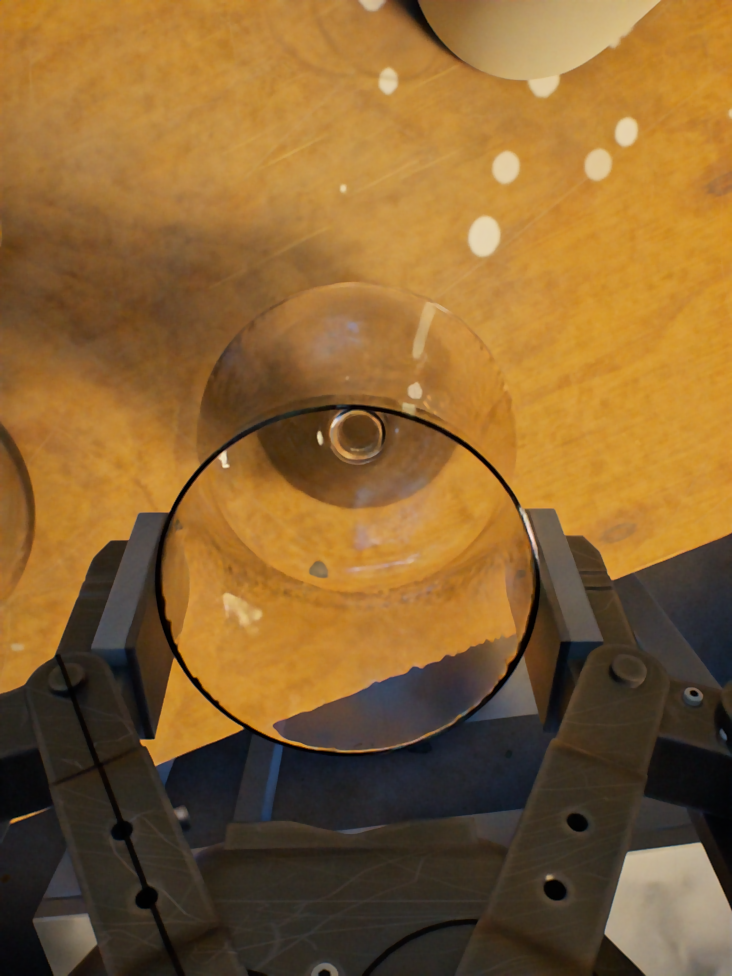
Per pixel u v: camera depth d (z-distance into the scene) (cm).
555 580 13.7
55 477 28.8
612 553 29.6
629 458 28.4
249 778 97.8
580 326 27.0
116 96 25.0
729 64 24.6
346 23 24.3
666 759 11.8
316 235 26.2
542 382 27.6
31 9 24.2
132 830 9.5
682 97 24.9
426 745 128.3
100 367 27.6
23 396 27.9
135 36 24.5
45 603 30.3
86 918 46.2
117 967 8.1
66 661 12.1
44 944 46.9
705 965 47.1
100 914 8.6
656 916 45.9
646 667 12.0
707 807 12.1
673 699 12.2
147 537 14.6
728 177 25.6
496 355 27.4
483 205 25.9
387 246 26.3
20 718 11.8
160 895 8.7
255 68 24.7
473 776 130.0
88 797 9.7
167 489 28.9
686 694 12.1
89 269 26.6
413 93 24.9
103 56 24.6
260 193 25.8
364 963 8.7
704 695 12.3
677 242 26.2
